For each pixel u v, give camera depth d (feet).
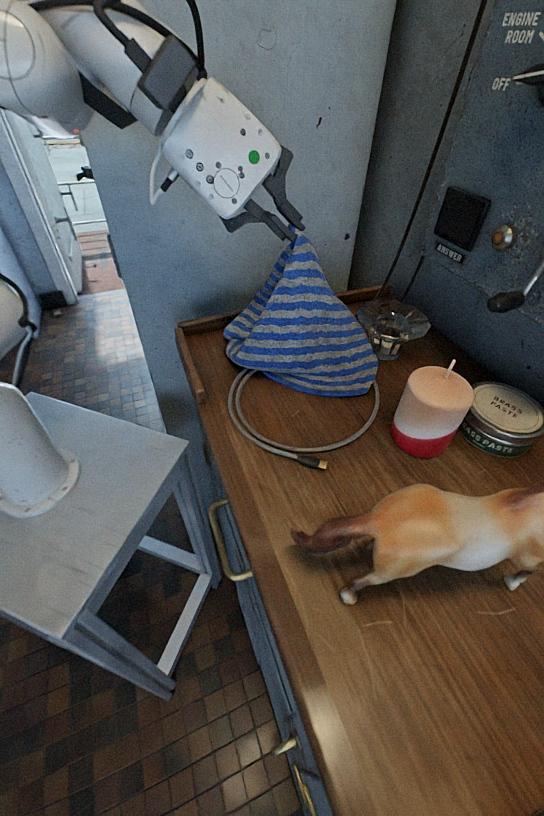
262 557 1.057
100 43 0.982
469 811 0.699
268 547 1.079
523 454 1.363
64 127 1.110
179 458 2.030
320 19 1.548
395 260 1.776
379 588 1.001
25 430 1.539
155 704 3.000
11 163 5.900
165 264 1.997
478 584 1.014
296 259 1.408
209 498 3.778
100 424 2.185
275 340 1.500
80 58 1.039
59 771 2.699
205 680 3.126
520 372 1.593
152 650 3.275
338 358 1.636
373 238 2.331
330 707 0.811
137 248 1.883
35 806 2.553
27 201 6.310
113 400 5.643
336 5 1.537
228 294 2.279
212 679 3.132
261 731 2.895
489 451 1.347
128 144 1.579
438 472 1.293
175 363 2.472
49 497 1.780
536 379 1.531
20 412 1.502
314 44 1.598
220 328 1.928
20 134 6.039
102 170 1.604
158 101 0.884
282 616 0.944
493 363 1.714
